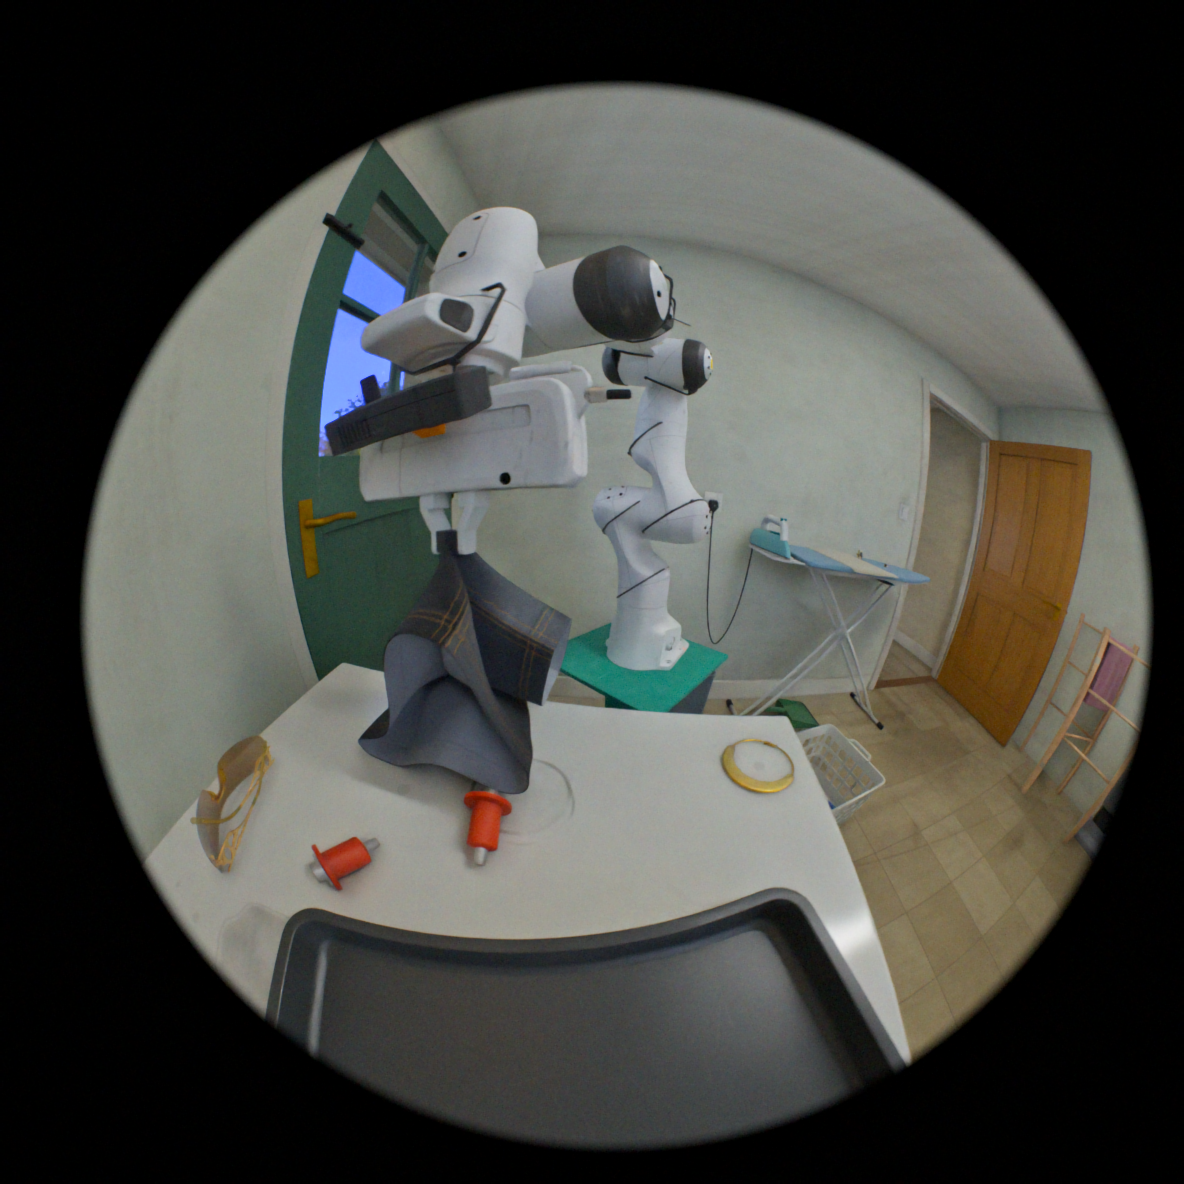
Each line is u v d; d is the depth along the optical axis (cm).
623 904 16.4
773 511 145.3
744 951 12.3
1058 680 78.7
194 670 21.2
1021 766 89.9
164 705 14.4
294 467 40.2
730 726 34.3
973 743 122.6
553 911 15.6
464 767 23.1
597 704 173.9
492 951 10.4
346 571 65.0
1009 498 112.1
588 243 90.0
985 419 112.2
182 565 18.6
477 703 27.5
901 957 38.9
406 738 27.8
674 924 12.9
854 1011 5.4
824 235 56.8
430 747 24.3
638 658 76.8
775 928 13.4
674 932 12.5
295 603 46.6
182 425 12.4
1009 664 118.3
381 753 25.4
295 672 46.4
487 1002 8.6
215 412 17.6
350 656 67.8
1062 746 66.6
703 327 111.0
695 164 37.1
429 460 20.7
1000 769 95.8
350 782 21.3
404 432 14.7
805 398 123.2
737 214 61.4
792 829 21.4
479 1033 6.6
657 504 64.5
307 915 7.9
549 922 14.8
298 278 18.7
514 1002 9.0
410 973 8.9
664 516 64.0
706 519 64.0
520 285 16.8
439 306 11.9
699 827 22.6
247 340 16.9
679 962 12.1
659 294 19.0
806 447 132.9
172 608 17.2
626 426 130.1
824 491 141.1
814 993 8.2
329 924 8.3
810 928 11.3
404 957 9.6
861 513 145.0
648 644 76.1
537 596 157.7
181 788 14.0
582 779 27.0
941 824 82.0
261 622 37.1
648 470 65.5
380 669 82.1
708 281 99.9
